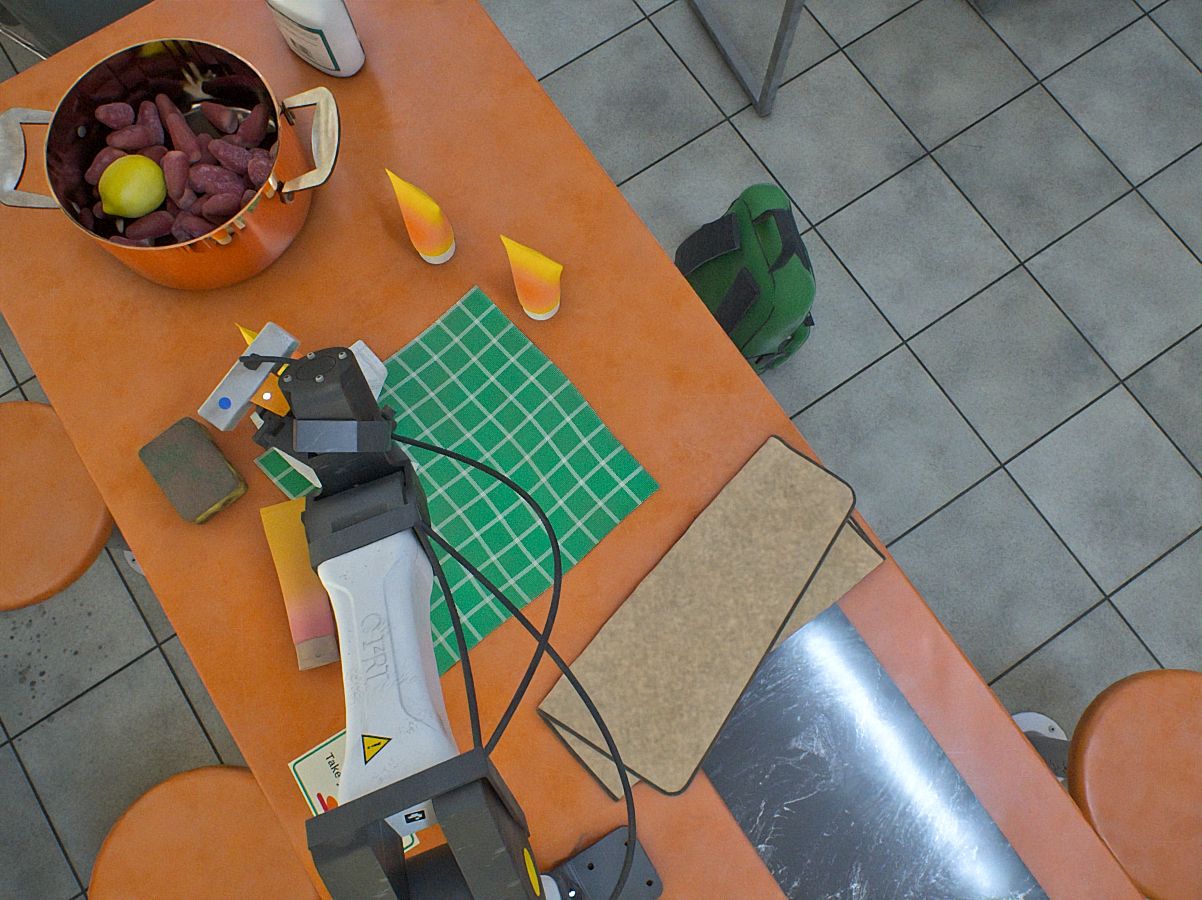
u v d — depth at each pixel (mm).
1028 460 1688
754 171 1831
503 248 983
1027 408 1711
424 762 463
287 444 727
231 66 945
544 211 992
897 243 1792
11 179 894
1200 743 1146
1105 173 1824
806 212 1809
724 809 848
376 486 610
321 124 907
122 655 1618
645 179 1829
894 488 1677
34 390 1735
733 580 889
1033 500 1670
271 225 923
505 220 990
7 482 1238
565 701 862
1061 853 836
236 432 937
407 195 865
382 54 1040
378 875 445
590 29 1912
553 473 923
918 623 886
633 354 953
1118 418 1705
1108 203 1809
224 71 961
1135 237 1791
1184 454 1688
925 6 1919
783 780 850
